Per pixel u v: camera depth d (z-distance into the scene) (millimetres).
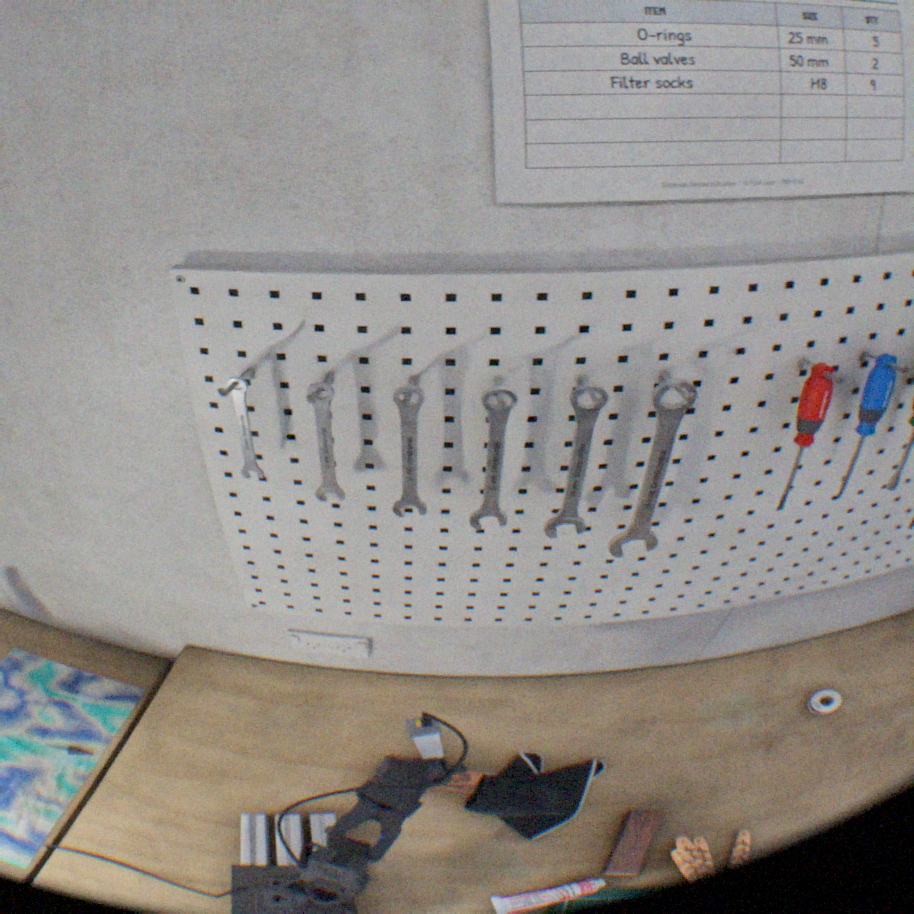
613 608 524
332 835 198
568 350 488
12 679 569
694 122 460
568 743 421
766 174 454
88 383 608
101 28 542
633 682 529
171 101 540
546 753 408
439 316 503
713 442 477
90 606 707
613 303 476
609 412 490
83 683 600
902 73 416
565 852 195
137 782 344
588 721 462
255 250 547
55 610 732
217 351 544
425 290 501
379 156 516
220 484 572
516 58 478
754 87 446
